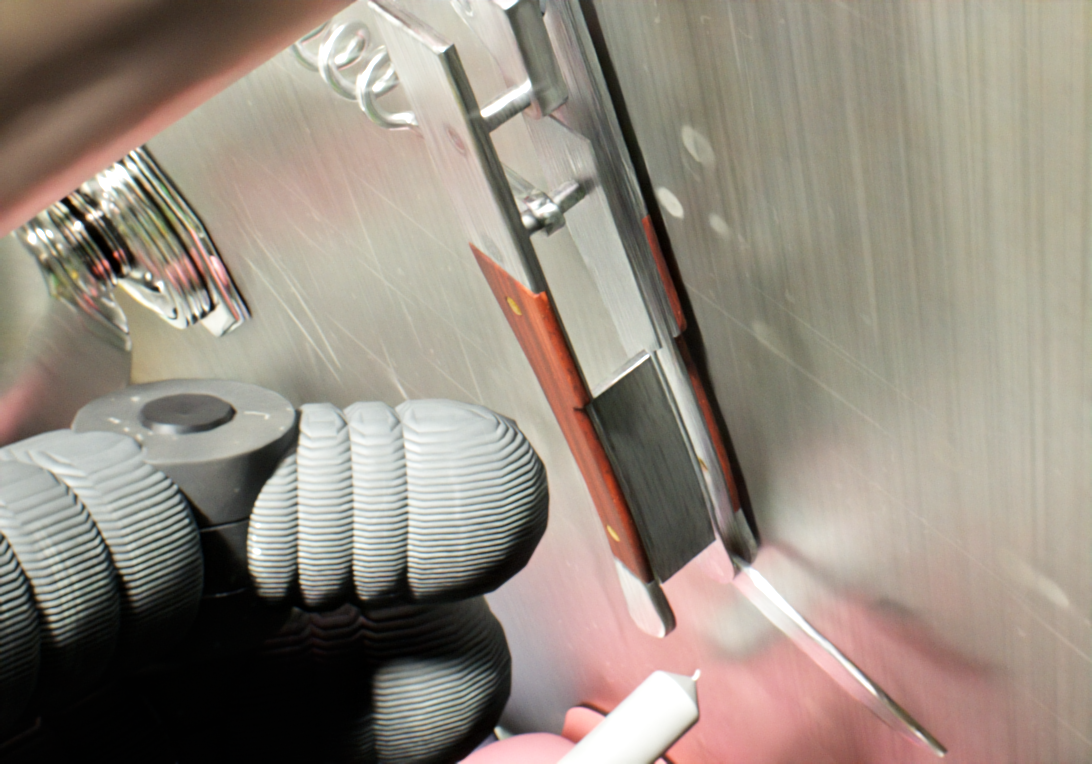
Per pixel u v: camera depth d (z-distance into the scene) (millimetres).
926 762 296
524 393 337
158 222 446
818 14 189
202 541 127
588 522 355
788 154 211
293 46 271
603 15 225
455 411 136
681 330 257
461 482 132
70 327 433
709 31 208
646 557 274
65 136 126
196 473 126
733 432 274
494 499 133
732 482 279
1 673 114
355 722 139
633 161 243
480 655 144
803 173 211
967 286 199
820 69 195
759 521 287
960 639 257
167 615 123
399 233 335
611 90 236
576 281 284
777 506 278
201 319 475
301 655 140
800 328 236
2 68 120
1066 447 204
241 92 356
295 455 131
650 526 271
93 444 125
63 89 123
